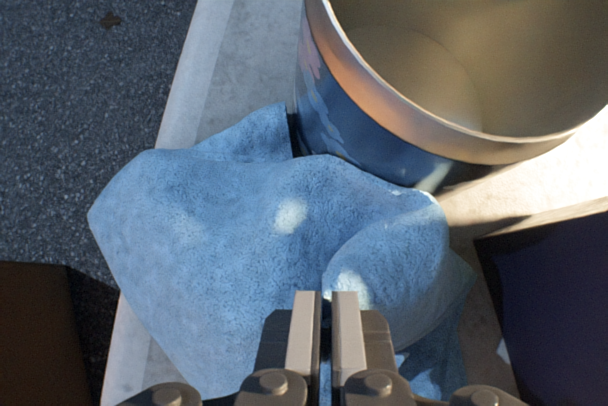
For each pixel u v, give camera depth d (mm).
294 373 89
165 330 194
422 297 155
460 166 135
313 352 97
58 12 1003
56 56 989
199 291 174
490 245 221
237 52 246
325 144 183
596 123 257
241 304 168
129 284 202
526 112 195
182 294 179
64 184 953
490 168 136
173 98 241
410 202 168
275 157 233
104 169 964
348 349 98
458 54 246
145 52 1005
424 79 247
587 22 149
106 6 1013
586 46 151
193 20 250
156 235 189
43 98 974
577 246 152
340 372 92
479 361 233
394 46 249
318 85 148
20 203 939
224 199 200
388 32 249
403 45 249
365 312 121
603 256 139
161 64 1004
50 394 727
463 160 130
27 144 957
